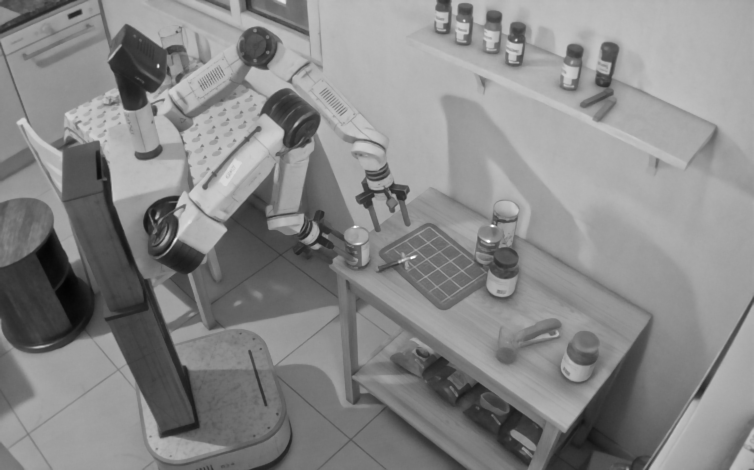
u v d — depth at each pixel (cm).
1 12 308.7
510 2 159.4
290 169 153.6
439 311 180.1
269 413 212.6
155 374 185.4
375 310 277.8
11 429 234.8
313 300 282.6
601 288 184.2
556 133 171.3
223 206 138.1
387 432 235.1
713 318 162.3
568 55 139.8
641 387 196.2
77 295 281.4
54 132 356.0
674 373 182.7
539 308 179.7
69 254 306.1
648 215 162.5
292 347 264.4
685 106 138.9
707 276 157.5
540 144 177.5
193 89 167.9
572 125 166.0
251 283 290.5
